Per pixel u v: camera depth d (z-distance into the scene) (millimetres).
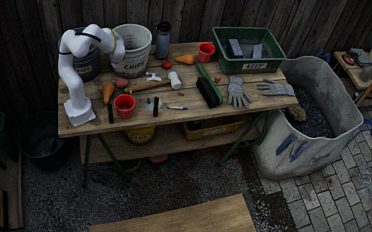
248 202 2215
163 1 1754
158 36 1715
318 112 2554
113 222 1978
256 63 1811
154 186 2198
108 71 1749
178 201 2151
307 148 1937
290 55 2449
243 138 2202
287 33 2240
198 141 2135
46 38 1699
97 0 1600
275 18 2077
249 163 2435
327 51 2551
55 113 2104
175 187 2215
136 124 1552
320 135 2403
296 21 2121
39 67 1869
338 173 2477
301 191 2327
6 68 1765
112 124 1528
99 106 1584
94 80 1690
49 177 2101
